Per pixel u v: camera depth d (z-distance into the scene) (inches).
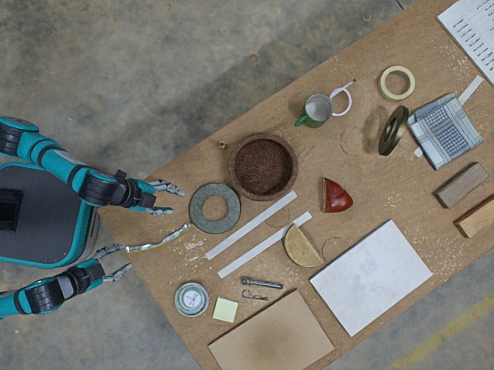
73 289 37.27
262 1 85.98
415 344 81.68
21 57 83.84
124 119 83.45
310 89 50.16
